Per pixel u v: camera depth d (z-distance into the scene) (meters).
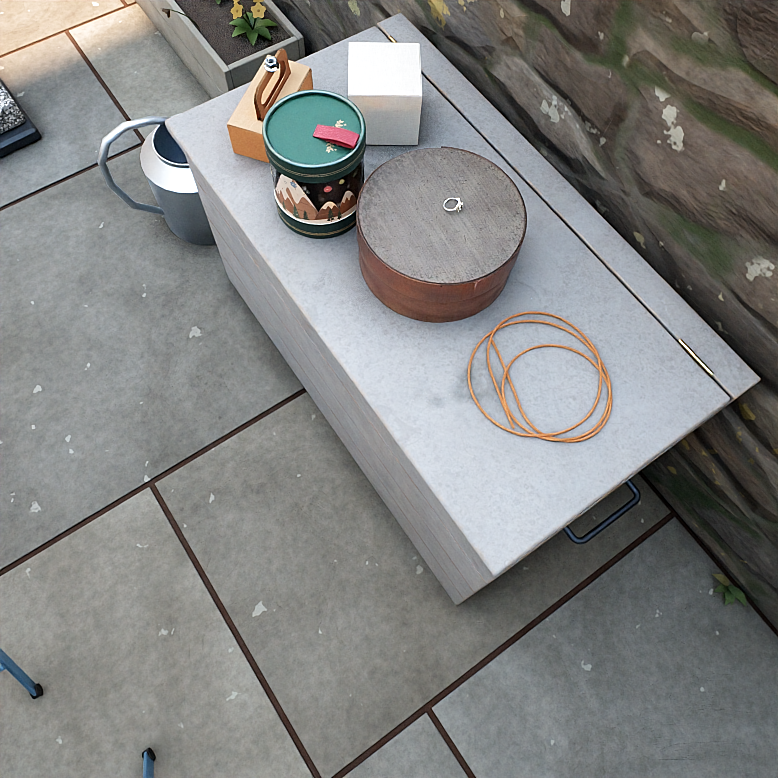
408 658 1.112
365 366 0.819
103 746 1.046
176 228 1.399
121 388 1.291
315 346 0.970
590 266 0.889
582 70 0.847
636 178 0.867
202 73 1.543
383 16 1.177
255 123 0.897
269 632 1.122
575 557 1.189
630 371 0.828
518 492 0.761
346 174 0.794
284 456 1.246
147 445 1.246
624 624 1.145
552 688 1.101
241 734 1.059
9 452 1.232
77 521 1.186
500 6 0.912
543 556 1.187
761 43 0.635
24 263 1.398
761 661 1.128
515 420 0.793
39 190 1.480
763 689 1.110
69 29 1.685
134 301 1.369
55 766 1.033
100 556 1.163
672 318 0.861
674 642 1.136
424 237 0.785
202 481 1.222
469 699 1.090
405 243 0.781
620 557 1.195
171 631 1.117
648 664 1.120
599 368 0.823
